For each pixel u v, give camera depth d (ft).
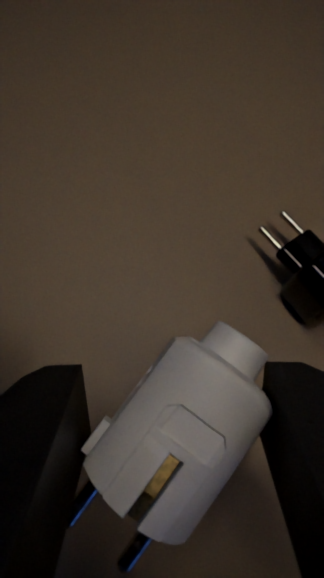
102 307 0.799
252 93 0.994
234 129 0.955
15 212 0.873
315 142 0.943
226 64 1.027
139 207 0.879
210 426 0.274
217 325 0.330
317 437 0.250
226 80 1.008
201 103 0.982
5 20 1.079
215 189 0.896
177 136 0.947
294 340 0.777
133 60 1.030
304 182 0.904
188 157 0.926
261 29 1.072
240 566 0.648
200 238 0.853
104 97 0.987
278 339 0.778
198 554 0.653
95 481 0.281
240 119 0.965
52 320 0.789
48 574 0.238
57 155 0.926
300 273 0.679
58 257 0.836
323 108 0.978
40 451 0.244
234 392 0.277
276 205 0.883
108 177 0.906
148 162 0.921
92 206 0.879
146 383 0.301
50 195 0.889
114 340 0.776
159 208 0.878
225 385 0.277
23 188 0.895
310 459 0.234
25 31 1.065
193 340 0.316
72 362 0.761
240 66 1.025
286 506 0.275
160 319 0.791
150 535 0.268
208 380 0.279
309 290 0.675
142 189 0.895
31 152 0.929
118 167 0.915
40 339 0.776
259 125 0.959
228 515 0.673
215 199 0.887
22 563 0.198
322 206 0.882
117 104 0.980
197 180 0.904
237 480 0.691
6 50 1.040
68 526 0.314
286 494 0.275
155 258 0.837
